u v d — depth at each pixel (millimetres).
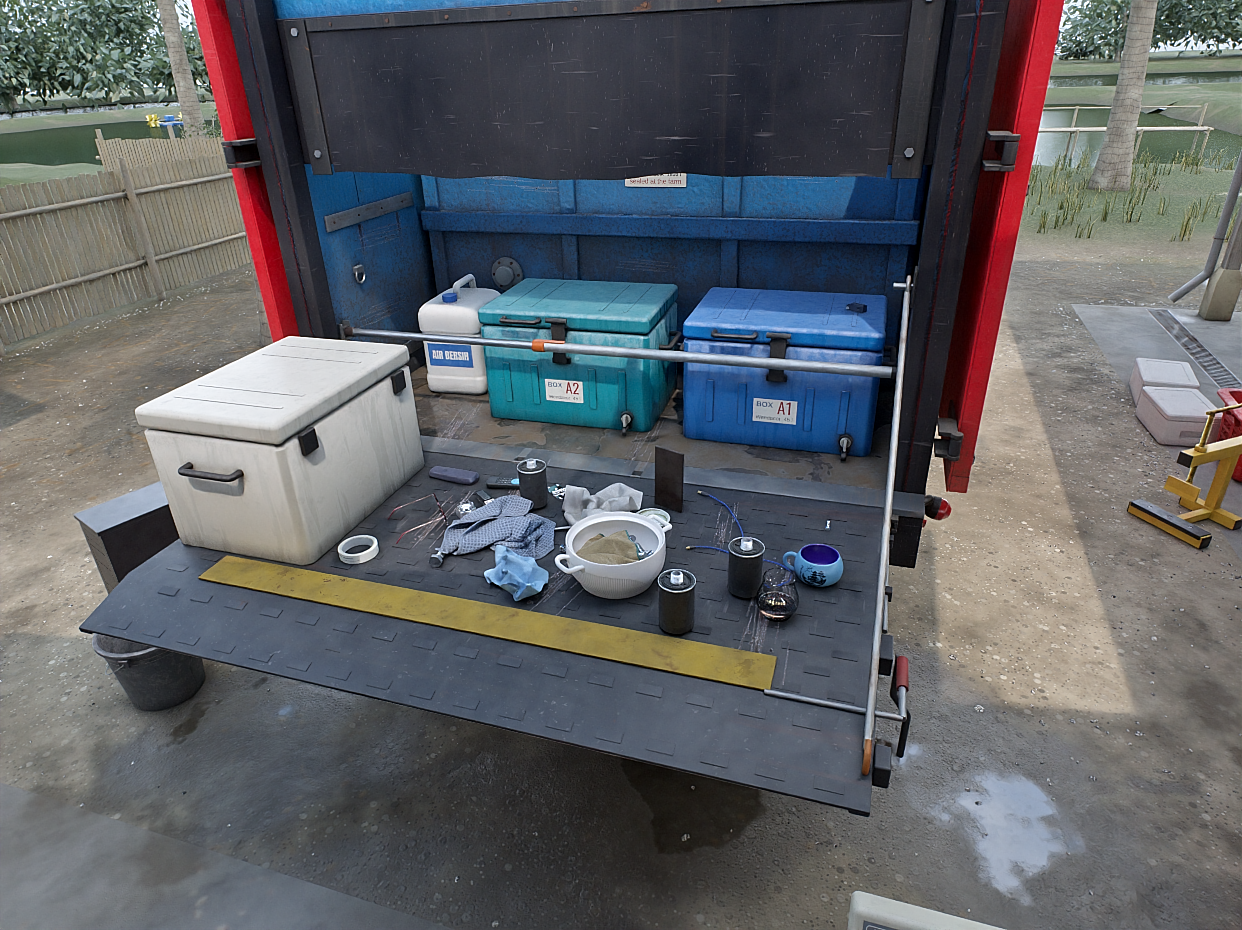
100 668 2744
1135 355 5094
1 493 3942
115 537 2633
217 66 2228
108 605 1875
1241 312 5803
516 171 2184
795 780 1369
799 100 1887
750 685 1516
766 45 1857
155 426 1886
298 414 1837
